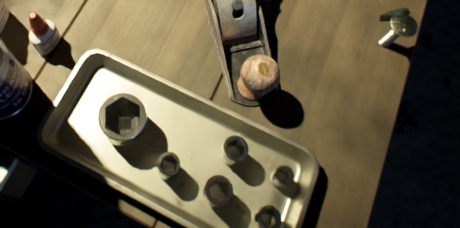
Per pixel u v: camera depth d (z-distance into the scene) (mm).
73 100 510
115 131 480
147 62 533
